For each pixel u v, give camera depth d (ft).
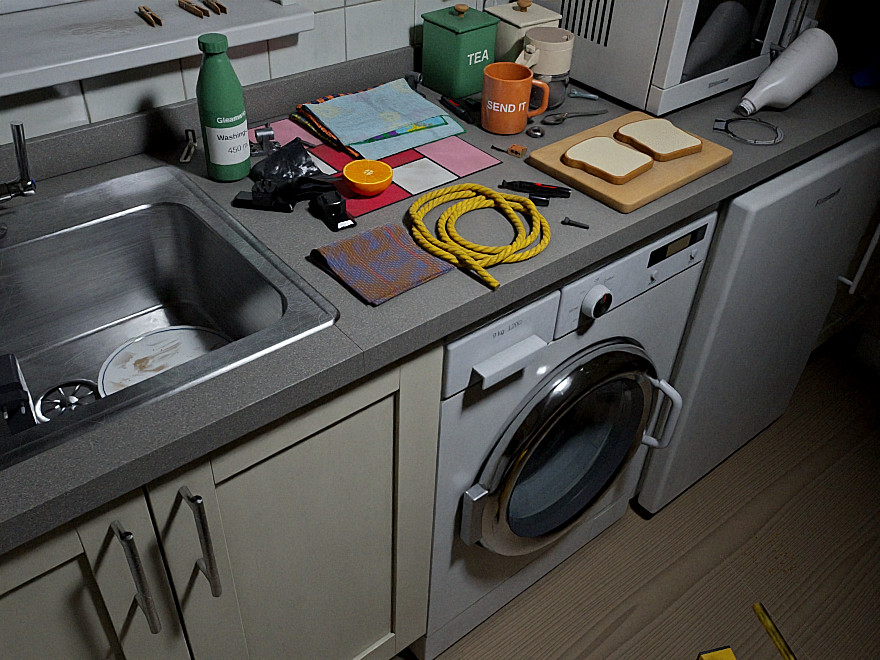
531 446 4.124
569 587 5.666
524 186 3.925
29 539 2.421
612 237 3.713
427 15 4.655
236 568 3.316
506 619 5.451
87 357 3.660
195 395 2.759
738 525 6.153
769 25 4.888
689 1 4.241
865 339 7.588
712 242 4.709
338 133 4.164
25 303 3.532
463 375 3.629
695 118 4.725
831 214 5.166
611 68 4.735
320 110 4.363
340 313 3.146
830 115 4.847
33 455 2.517
